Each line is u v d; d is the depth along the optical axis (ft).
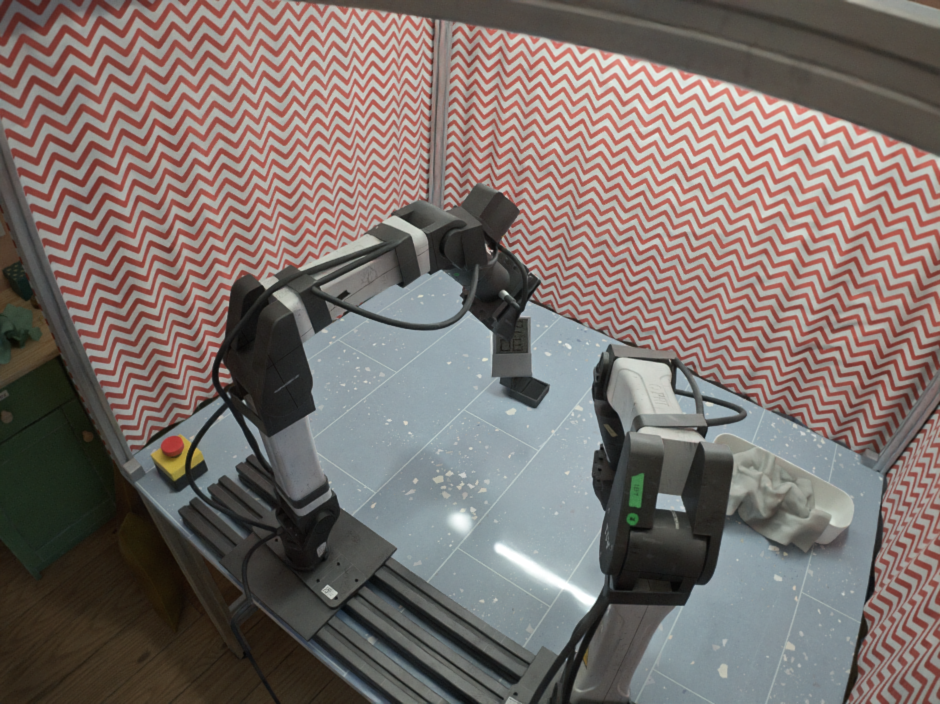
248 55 2.883
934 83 0.366
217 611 4.474
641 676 2.563
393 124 4.084
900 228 2.939
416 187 4.681
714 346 4.099
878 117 0.391
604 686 1.790
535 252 4.646
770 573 3.014
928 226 2.810
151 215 2.864
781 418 3.997
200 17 2.553
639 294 4.282
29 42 1.962
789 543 3.171
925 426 3.257
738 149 3.296
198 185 3.008
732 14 0.435
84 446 5.345
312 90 3.363
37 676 4.689
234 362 1.951
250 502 3.036
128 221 2.737
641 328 4.444
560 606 2.837
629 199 3.920
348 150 3.843
